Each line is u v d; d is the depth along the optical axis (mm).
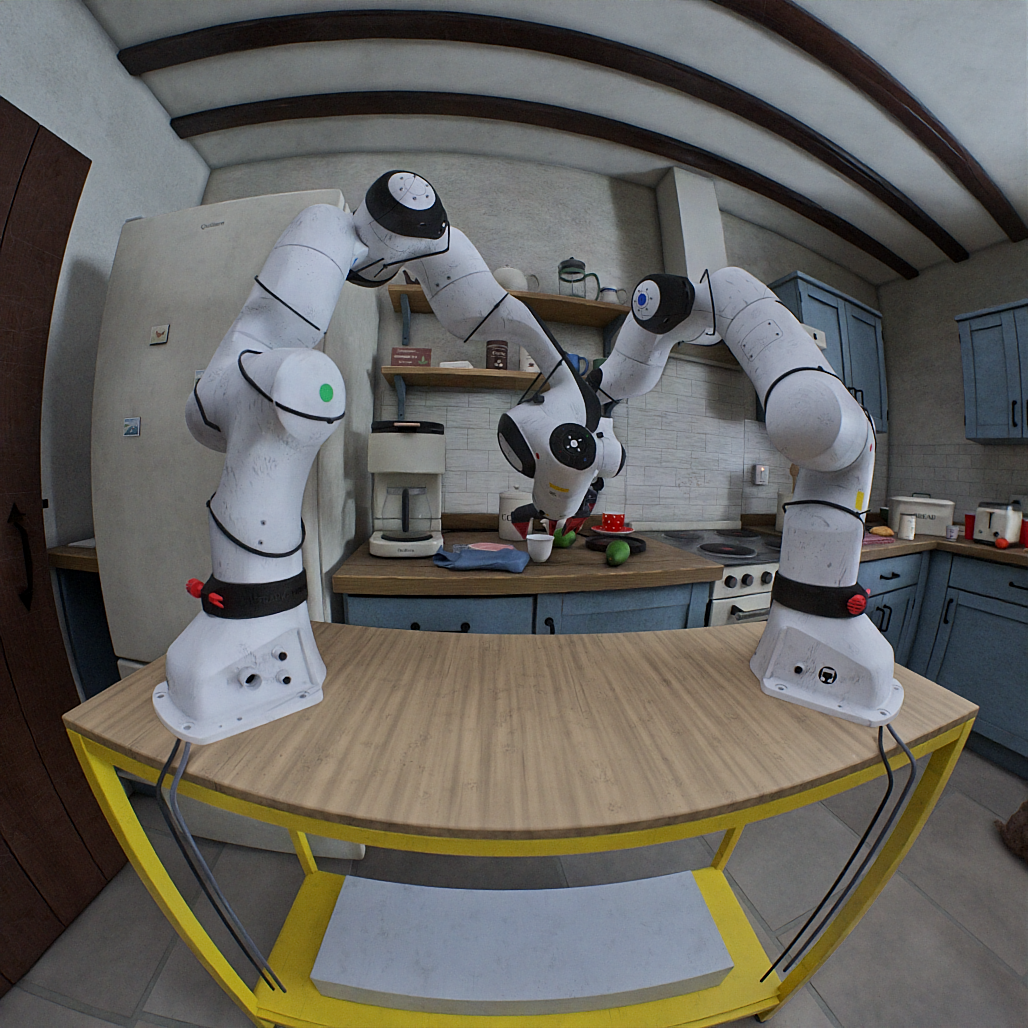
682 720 354
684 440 1512
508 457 625
